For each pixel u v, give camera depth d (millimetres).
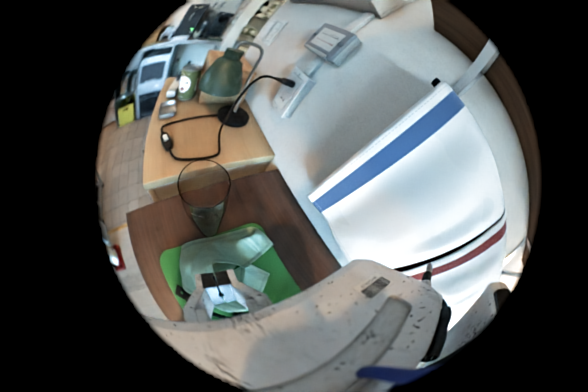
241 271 187
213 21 386
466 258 109
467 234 109
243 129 365
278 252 271
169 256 114
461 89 90
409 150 154
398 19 107
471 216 106
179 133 212
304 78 251
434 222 141
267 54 334
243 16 445
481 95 81
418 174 153
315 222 369
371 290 57
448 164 123
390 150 167
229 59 178
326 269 316
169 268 102
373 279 67
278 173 395
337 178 226
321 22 201
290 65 295
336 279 68
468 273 101
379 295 53
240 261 195
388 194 185
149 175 128
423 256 157
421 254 158
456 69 96
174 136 200
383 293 54
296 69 256
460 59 77
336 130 274
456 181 117
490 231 80
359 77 214
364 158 192
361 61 199
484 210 91
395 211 176
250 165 360
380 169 185
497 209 72
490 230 81
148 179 125
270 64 336
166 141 169
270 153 388
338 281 67
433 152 135
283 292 218
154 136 153
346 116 254
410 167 160
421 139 140
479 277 77
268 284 212
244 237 226
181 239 151
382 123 218
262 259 237
